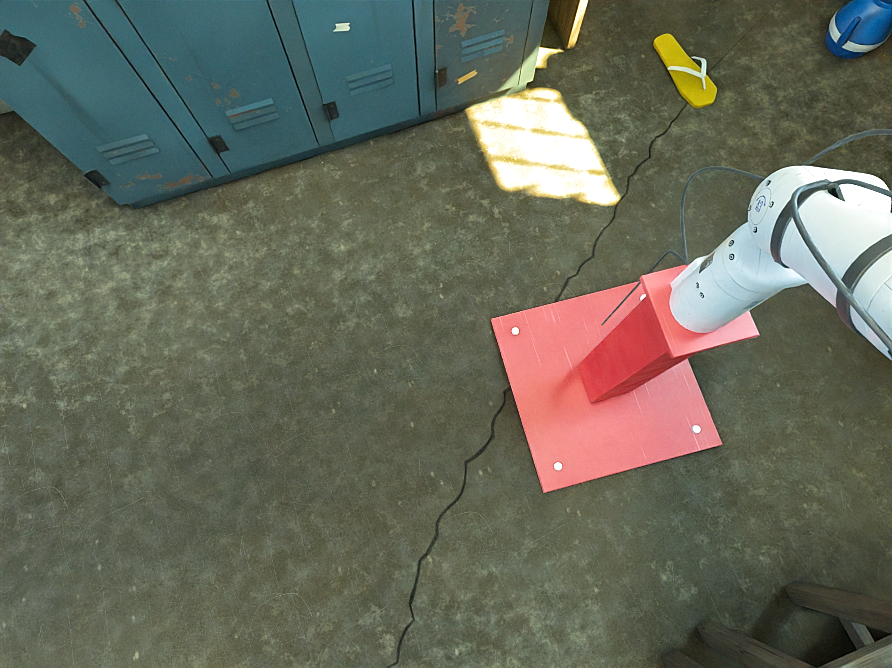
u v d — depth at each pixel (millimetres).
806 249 517
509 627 1273
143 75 1151
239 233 1546
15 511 1344
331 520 1336
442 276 1512
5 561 1313
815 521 1339
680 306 848
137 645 1264
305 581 1299
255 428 1397
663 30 1738
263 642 1265
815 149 1621
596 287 1503
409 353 1451
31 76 1076
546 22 1748
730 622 1278
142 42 1087
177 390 1424
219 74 1206
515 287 1503
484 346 1457
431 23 1279
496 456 1378
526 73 1553
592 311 1471
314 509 1343
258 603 1286
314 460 1375
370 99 1428
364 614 1280
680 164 1608
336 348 1455
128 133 1269
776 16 1750
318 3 1133
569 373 1424
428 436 1391
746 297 724
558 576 1302
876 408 1414
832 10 1755
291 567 1307
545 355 1437
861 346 1458
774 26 1740
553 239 1543
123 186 1415
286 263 1522
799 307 1488
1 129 1634
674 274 897
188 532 1329
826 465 1375
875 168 1603
